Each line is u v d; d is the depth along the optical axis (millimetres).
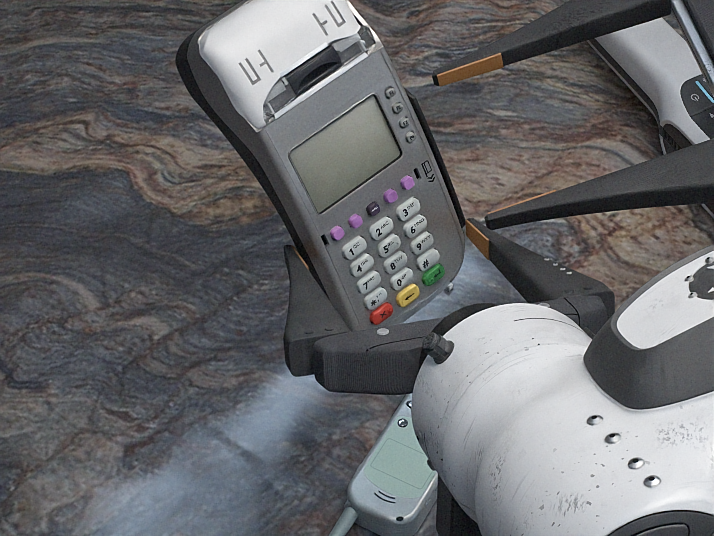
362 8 1382
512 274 924
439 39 1361
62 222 1242
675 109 1240
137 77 1333
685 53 1267
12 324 1185
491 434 709
